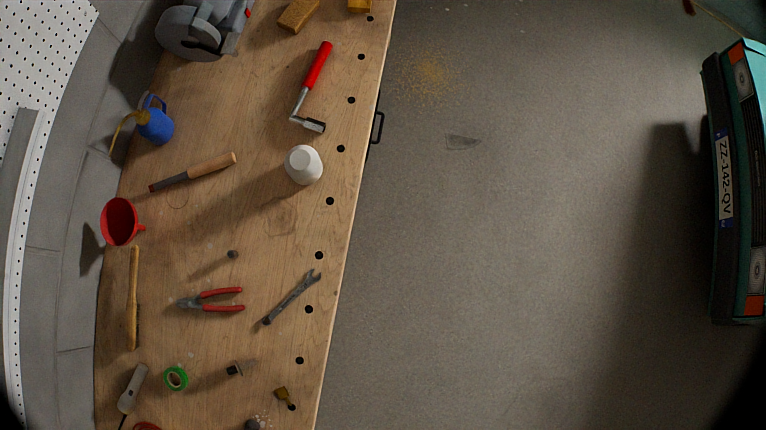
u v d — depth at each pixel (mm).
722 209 1309
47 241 597
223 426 724
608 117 1849
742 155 1227
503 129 1825
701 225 1699
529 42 1948
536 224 1717
